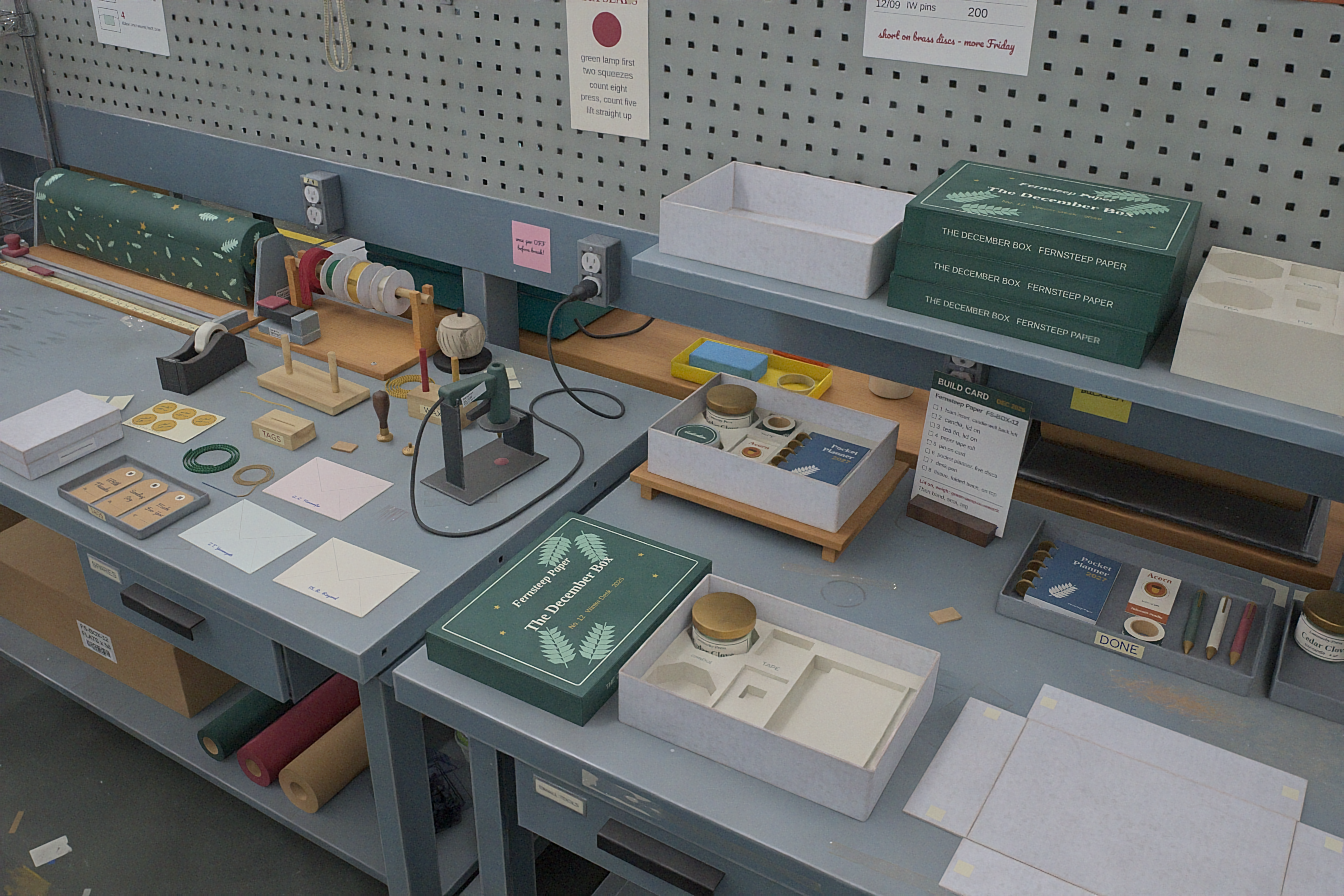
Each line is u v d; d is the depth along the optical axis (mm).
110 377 1958
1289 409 1198
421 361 1827
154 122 2331
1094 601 1461
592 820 1284
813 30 1558
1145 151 1408
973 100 1489
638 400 1930
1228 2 1294
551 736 1263
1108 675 1368
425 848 1696
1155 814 1178
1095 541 1572
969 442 1586
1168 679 1363
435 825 1977
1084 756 1248
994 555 1574
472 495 1664
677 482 1638
